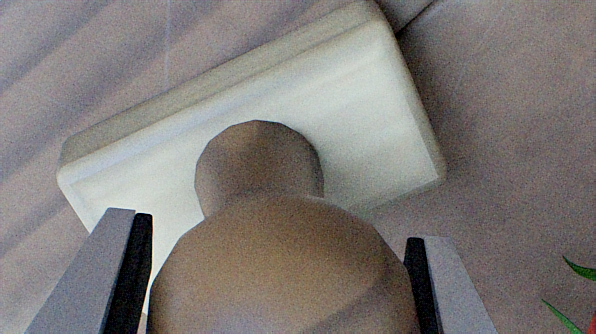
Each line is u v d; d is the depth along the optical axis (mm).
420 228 180
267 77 145
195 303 104
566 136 175
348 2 159
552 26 166
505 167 177
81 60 158
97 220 152
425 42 164
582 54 169
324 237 107
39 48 157
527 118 173
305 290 103
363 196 156
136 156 148
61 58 158
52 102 161
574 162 178
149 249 126
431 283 122
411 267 125
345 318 104
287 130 148
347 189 155
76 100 161
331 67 145
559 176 179
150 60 160
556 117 173
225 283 103
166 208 152
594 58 169
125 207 151
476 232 182
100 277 113
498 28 165
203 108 146
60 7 154
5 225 170
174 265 110
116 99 162
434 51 165
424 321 116
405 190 156
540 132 174
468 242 183
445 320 114
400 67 147
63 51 157
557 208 182
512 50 167
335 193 155
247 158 140
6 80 158
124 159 148
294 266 103
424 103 169
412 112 150
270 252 104
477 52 166
